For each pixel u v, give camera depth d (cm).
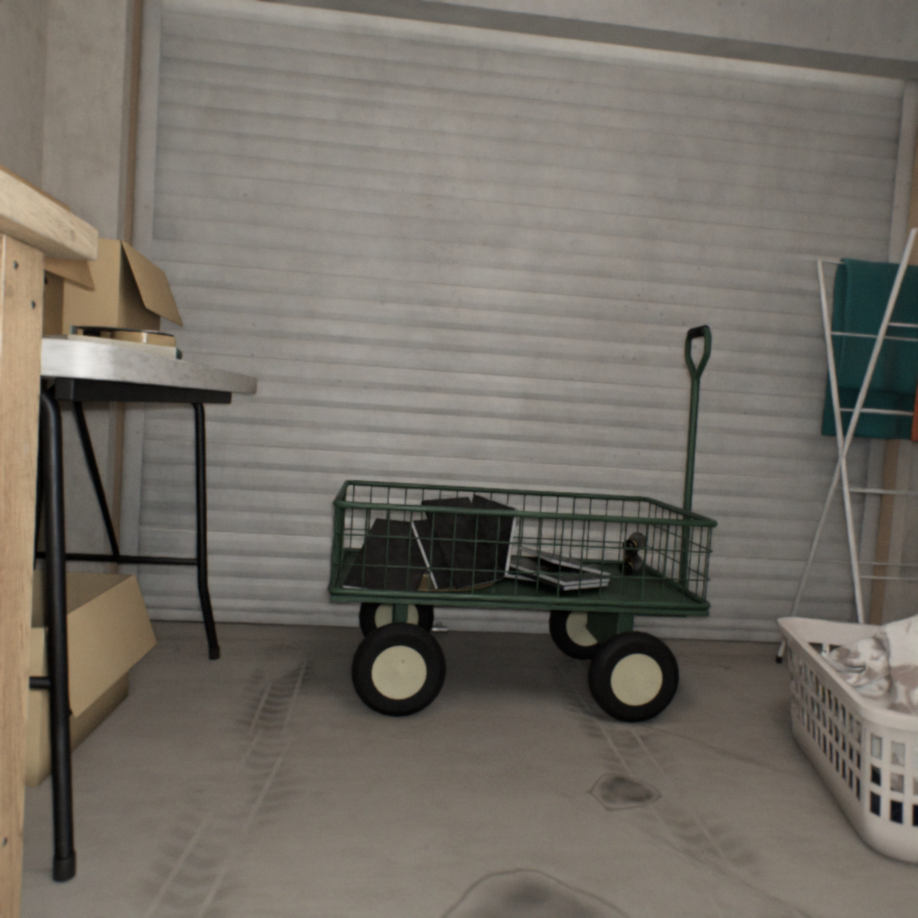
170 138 218.1
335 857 111.4
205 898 100.4
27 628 82.5
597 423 233.8
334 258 224.2
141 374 103.9
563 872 111.5
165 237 219.2
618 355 233.7
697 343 236.2
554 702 177.9
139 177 212.6
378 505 158.5
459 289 227.8
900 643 140.0
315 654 200.3
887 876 116.1
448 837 118.6
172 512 221.3
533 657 210.1
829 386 216.0
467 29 225.8
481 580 175.8
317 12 221.0
